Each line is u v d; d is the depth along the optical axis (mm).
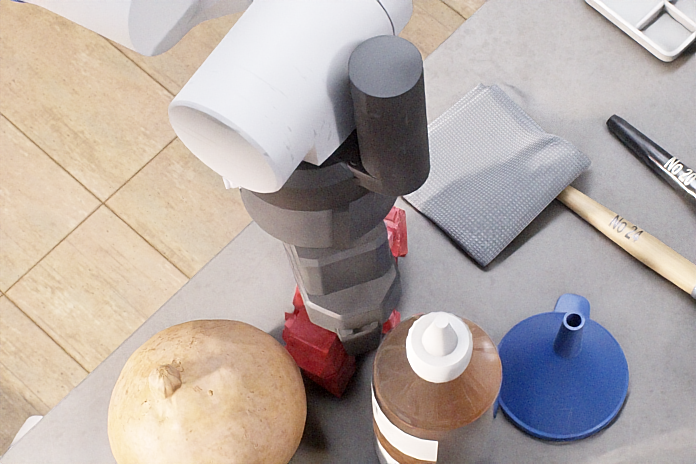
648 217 1117
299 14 800
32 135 2186
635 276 1099
